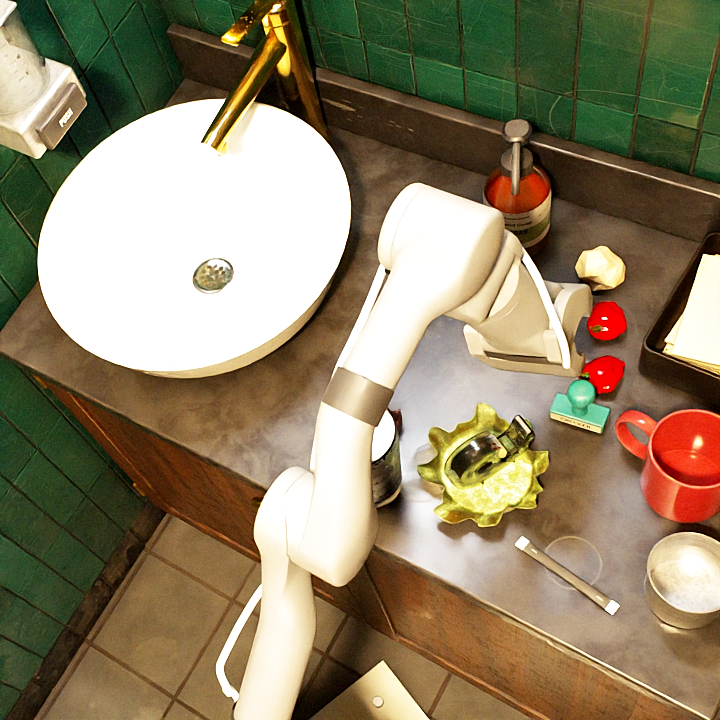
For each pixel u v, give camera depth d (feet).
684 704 3.218
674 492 3.264
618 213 3.991
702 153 3.593
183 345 4.133
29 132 3.709
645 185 3.773
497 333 2.818
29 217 4.441
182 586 6.438
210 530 5.999
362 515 2.365
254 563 6.389
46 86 3.747
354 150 4.477
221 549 6.483
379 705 5.765
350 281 4.186
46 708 6.308
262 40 3.953
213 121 3.882
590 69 3.541
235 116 3.883
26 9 3.973
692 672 3.252
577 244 4.008
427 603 4.430
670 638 3.308
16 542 5.372
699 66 3.286
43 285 4.024
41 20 4.059
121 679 6.271
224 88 4.792
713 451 3.451
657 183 3.730
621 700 3.959
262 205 4.341
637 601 3.379
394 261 2.384
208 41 4.567
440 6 3.674
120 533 6.258
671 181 3.696
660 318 3.606
